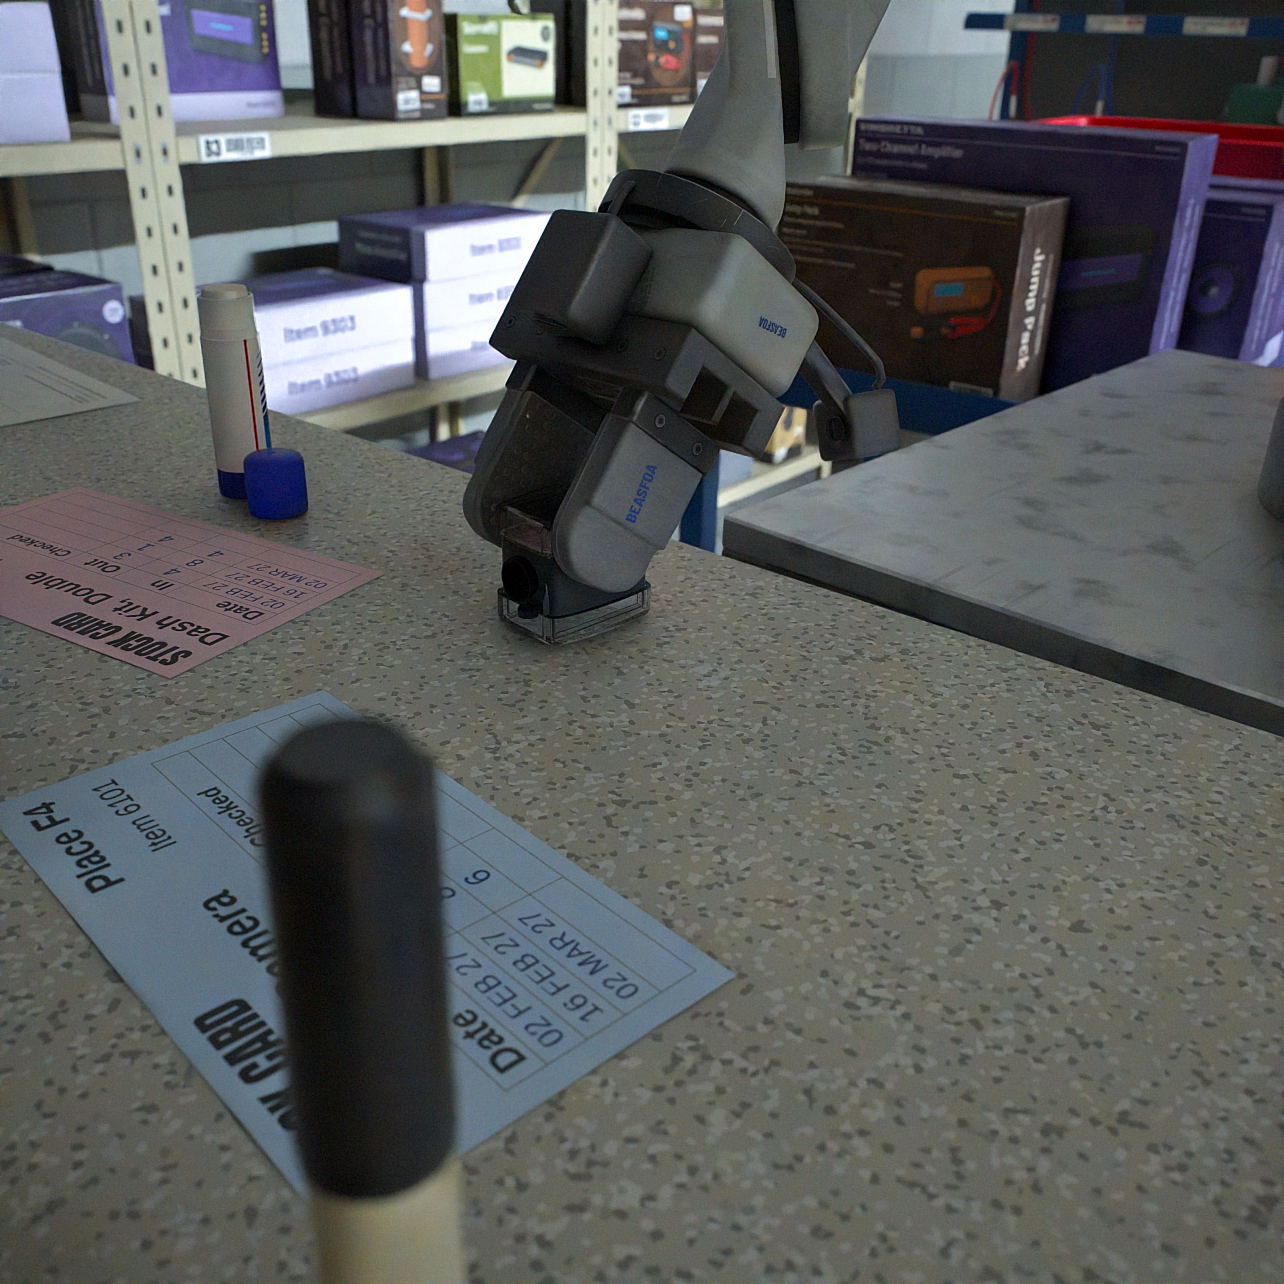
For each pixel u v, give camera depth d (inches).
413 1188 4.85
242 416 21.14
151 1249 8.68
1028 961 11.53
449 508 21.72
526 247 92.95
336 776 4.11
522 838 13.05
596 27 89.46
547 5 95.51
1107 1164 9.49
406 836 4.23
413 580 18.95
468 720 15.24
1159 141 41.80
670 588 18.87
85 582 18.60
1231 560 21.62
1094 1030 10.76
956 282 43.04
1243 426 28.91
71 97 82.11
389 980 4.40
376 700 15.64
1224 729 15.42
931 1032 10.70
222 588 18.50
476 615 17.89
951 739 15.07
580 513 15.69
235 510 21.42
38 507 21.31
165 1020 10.62
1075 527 22.89
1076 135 43.23
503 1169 9.34
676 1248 8.77
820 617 18.06
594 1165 9.39
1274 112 97.89
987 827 13.44
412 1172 4.81
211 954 11.36
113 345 70.37
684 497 16.58
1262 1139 9.74
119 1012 10.71
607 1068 10.26
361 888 4.20
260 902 12.04
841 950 11.61
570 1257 8.69
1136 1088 10.18
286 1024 4.57
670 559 19.88
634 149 123.61
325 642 17.04
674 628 17.64
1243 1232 8.98
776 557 22.51
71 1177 9.20
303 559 19.53
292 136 73.96
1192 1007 11.03
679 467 16.36
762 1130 9.72
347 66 81.78
